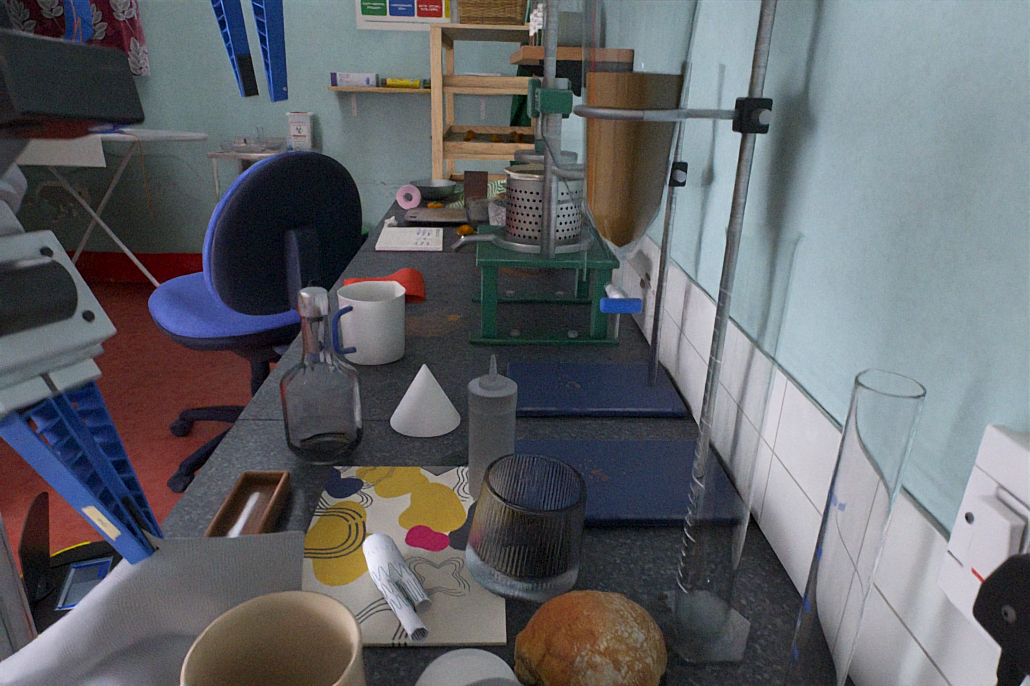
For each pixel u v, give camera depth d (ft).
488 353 3.223
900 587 1.335
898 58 1.404
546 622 1.421
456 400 2.751
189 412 7.514
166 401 8.419
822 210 1.712
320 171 5.826
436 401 2.491
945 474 1.247
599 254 3.312
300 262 5.918
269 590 1.265
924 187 1.316
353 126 12.065
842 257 1.614
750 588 1.777
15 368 1.017
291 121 11.615
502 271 4.572
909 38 1.368
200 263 12.878
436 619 1.631
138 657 1.389
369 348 3.015
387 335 3.020
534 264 3.184
